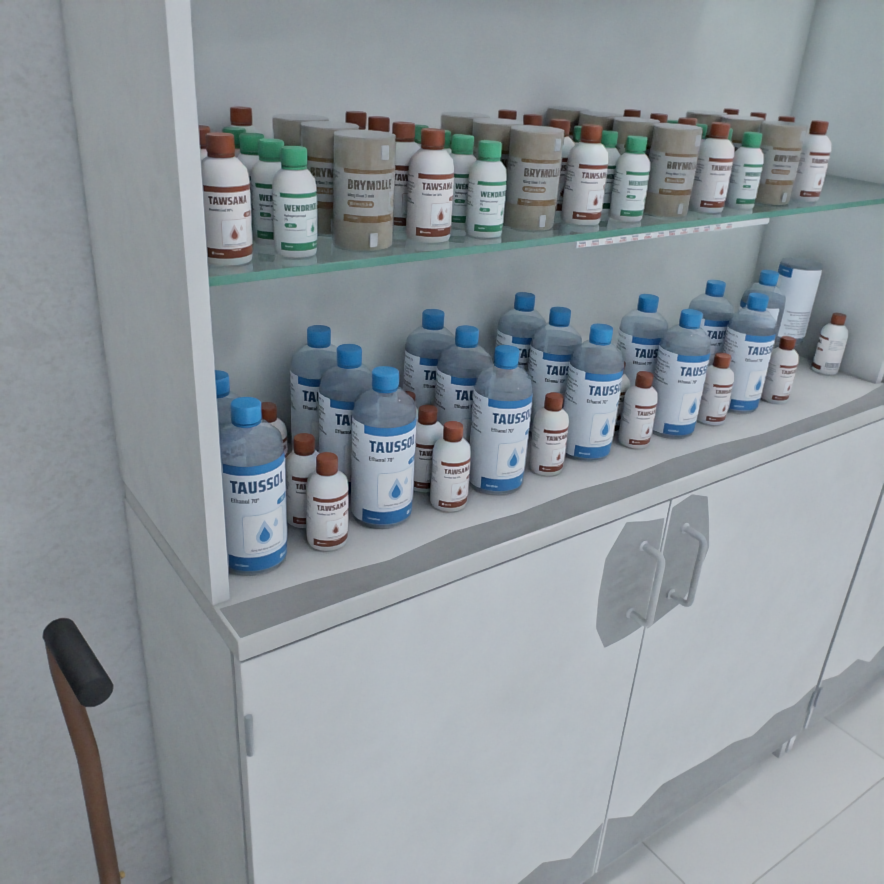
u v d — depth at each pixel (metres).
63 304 0.921
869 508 1.496
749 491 1.217
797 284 1.441
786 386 1.327
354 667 0.876
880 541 1.589
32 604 1.039
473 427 1.013
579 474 1.092
